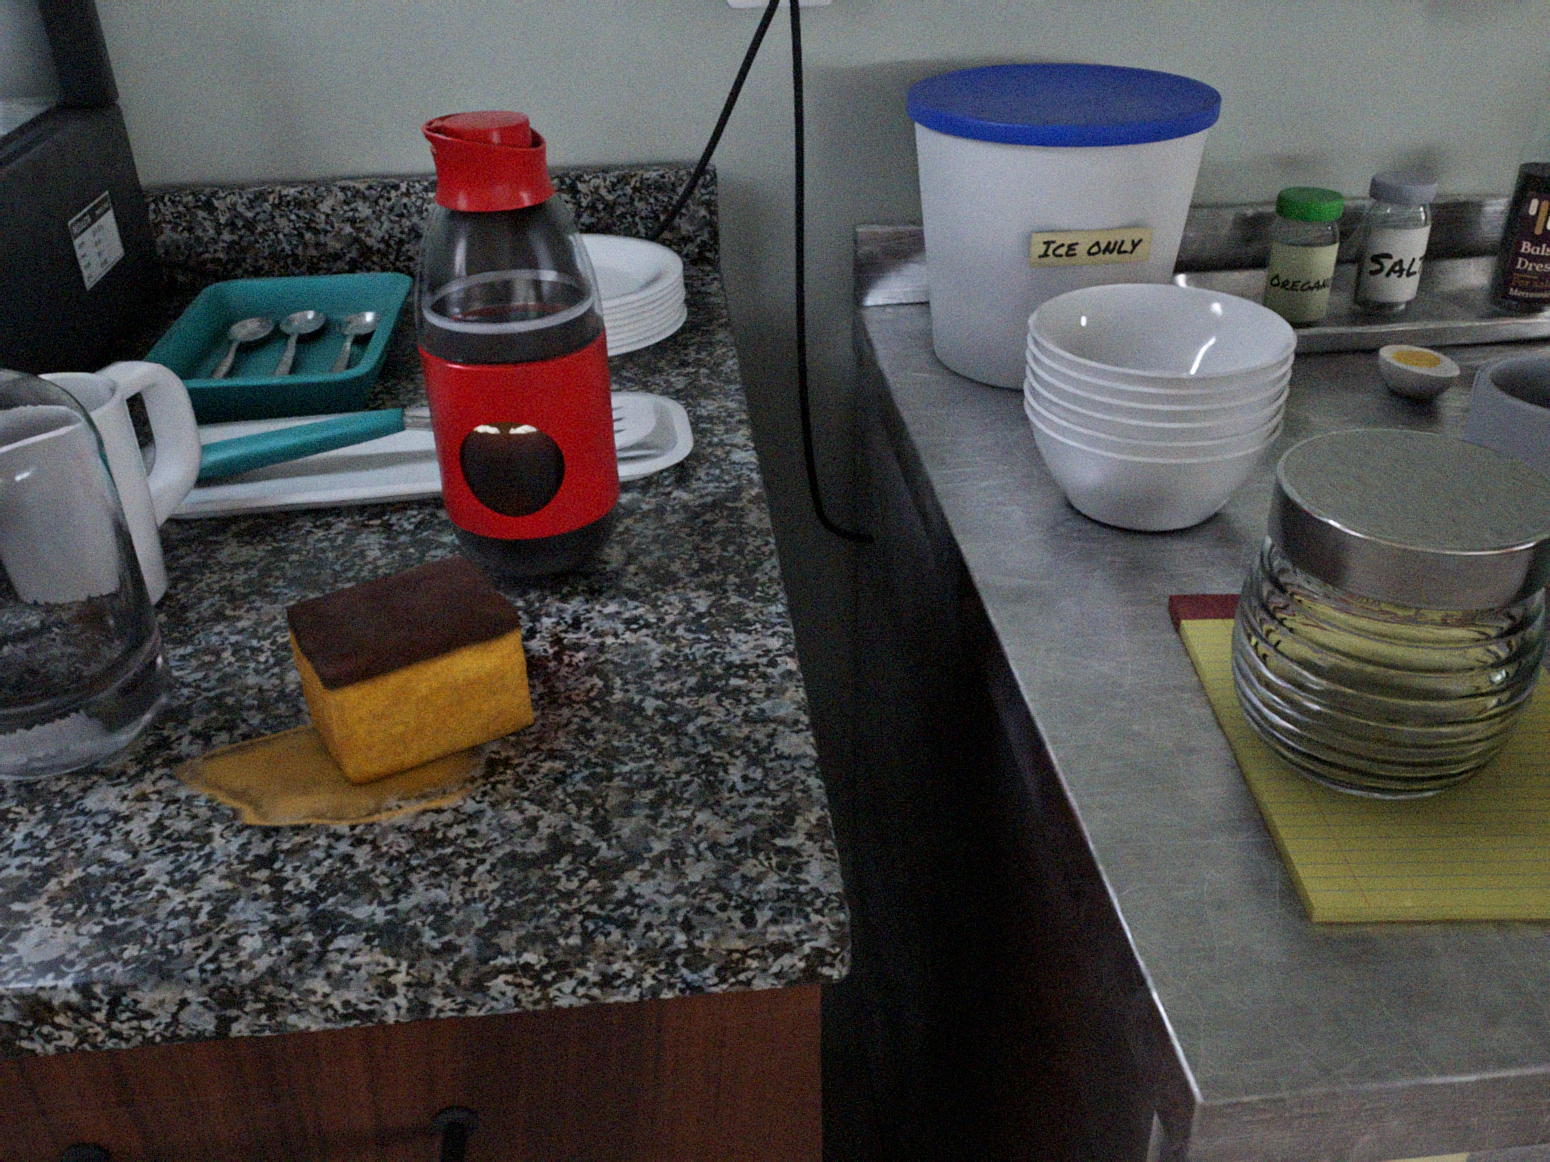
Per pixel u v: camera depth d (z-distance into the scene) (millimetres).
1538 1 1007
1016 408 876
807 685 1247
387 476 710
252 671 565
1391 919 485
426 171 986
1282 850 513
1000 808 685
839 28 967
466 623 496
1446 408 864
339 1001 432
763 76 978
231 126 958
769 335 1075
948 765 815
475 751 516
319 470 718
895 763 1024
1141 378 662
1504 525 476
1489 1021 448
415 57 948
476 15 938
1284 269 939
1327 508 490
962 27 975
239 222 962
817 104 991
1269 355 720
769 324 1071
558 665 564
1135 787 552
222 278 940
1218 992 460
